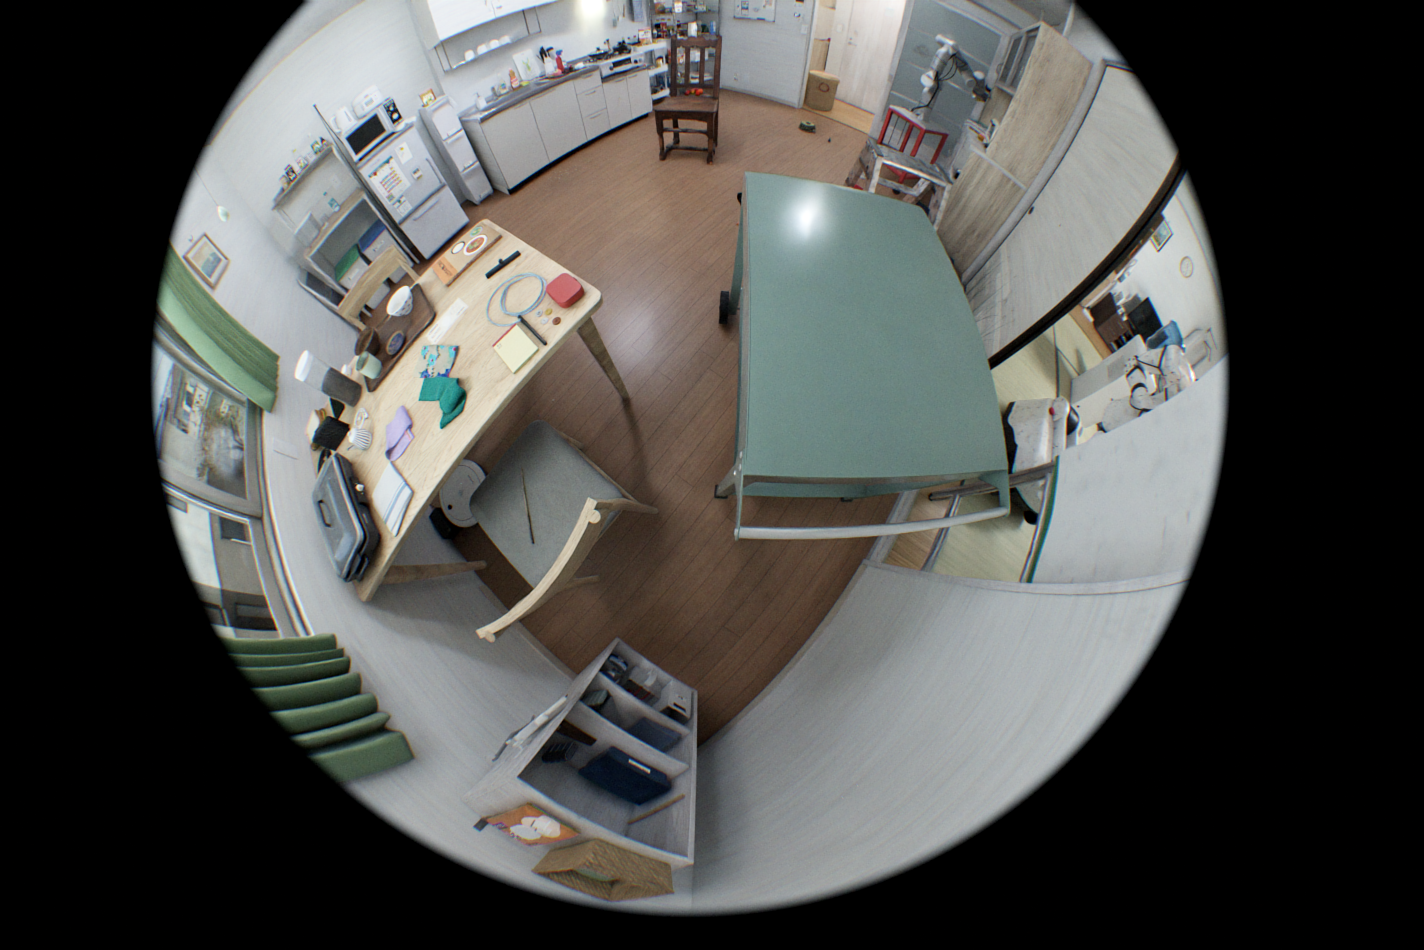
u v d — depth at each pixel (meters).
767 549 1.123
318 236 1.020
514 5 0.930
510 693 0.573
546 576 0.451
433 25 0.653
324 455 0.579
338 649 0.196
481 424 0.636
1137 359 0.310
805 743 0.448
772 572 1.083
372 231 1.480
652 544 1.146
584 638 0.971
